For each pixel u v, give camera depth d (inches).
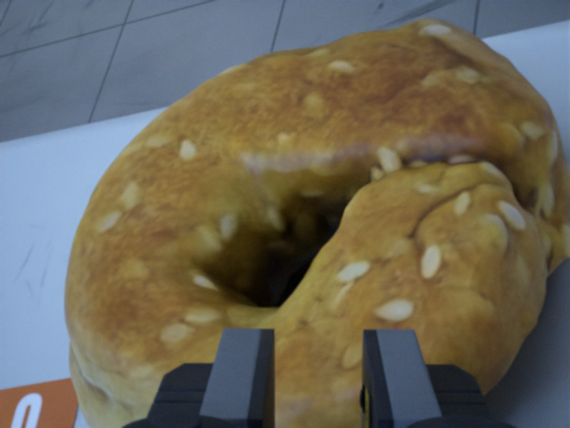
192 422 4.21
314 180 9.27
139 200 9.49
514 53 11.15
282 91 9.70
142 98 65.12
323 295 8.27
